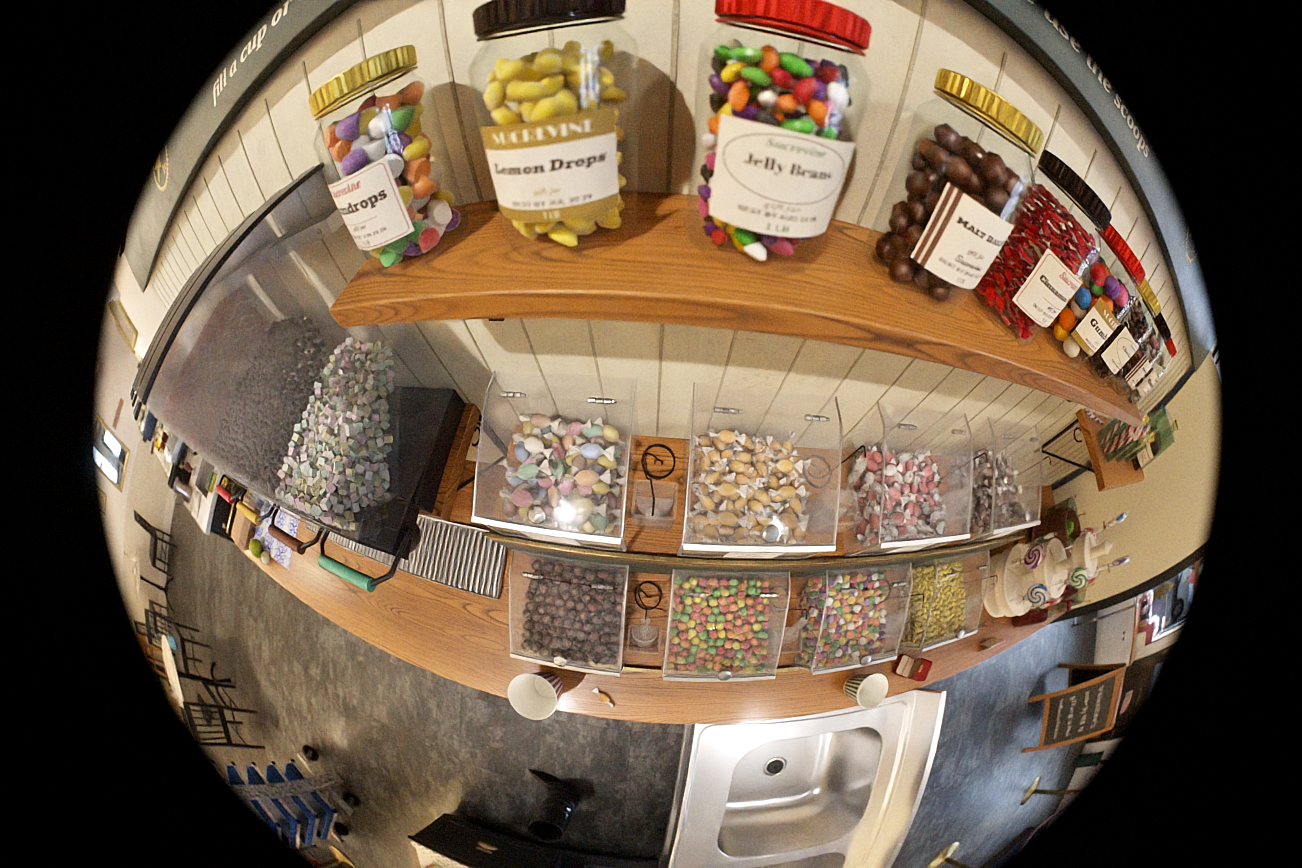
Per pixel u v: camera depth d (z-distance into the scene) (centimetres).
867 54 10.8
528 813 81.9
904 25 7.4
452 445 50.7
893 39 8.9
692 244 19.7
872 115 14.9
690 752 52.3
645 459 57.6
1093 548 30.1
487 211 22.7
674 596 58.9
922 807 63.9
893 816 31.0
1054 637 100.9
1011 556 56.9
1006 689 94.5
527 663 58.0
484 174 21.8
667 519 52.8
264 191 15.0
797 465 48.1
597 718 114.4
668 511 53.4
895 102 13.3
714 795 45.7
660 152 20.7
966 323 18.1
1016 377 17.9
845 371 40.4
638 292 17.3
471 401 54.3
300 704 80.0
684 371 43.7
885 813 33.8
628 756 105.0
